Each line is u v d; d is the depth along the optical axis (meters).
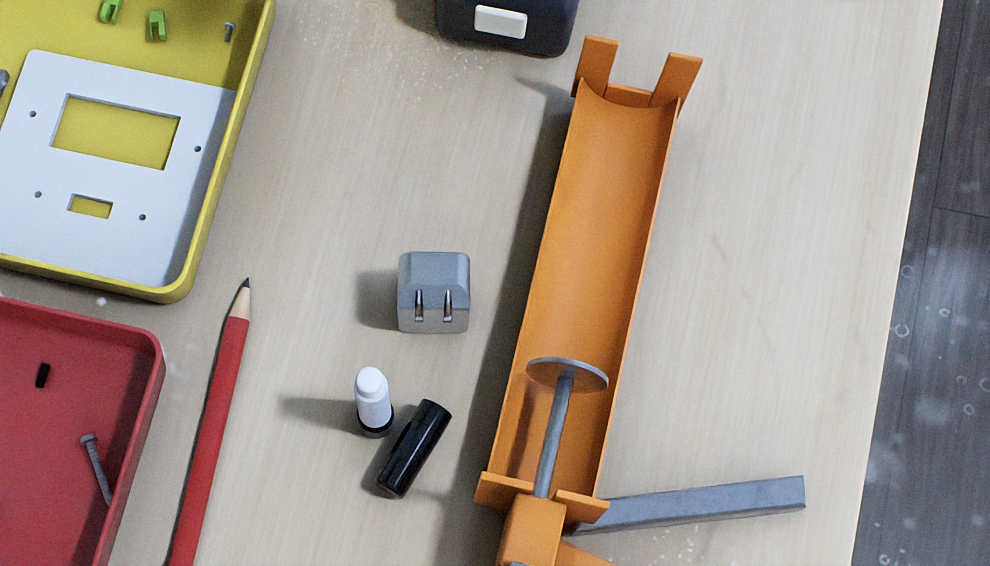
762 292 0.556
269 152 0.585
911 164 0.568
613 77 0.586
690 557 0.529
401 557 0.535
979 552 1.334
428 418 0.529
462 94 0.587
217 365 0.554
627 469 0.539
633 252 0.546
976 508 1.346
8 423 0.555
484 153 0.579
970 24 1.488
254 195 0.580
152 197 0.573
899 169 0.567
